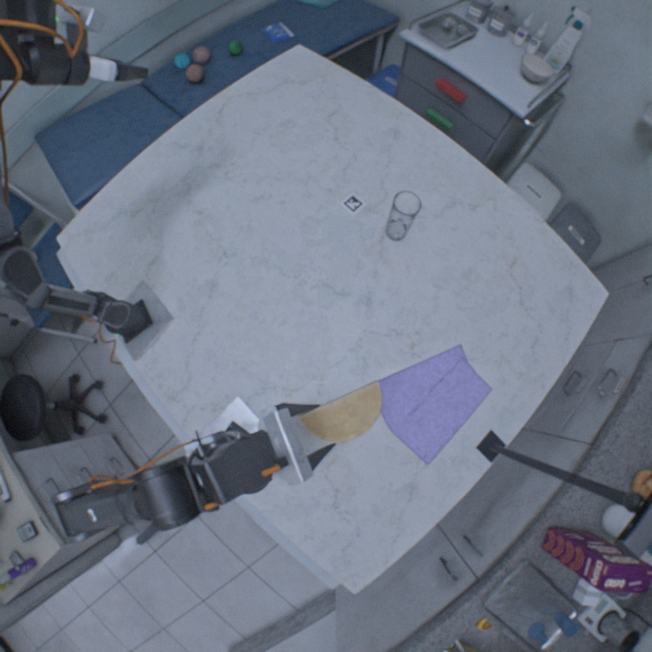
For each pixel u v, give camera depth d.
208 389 0.720
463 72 0.850
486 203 0.795
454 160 0.821
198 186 0.818
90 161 0.927
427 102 1.100
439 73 0.940
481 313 0.741
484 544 0.733
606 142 0.965
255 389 0.719
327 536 0.655
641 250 1.120
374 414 0.465
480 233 0.779
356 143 0.833
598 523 0.603
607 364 0.870
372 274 0.762
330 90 0.876
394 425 0.692
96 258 0.788
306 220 0.790
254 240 0.783
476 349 0.726
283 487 0.678
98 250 0.793
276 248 0.778
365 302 0.750
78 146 0.948
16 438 1.049
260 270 0.769
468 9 0.875
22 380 1.095
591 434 0.720
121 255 0.787
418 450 0.686
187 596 1.361
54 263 1.203
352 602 0.920
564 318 0.735
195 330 0.746
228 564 1.403
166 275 0.773
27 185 1.091
